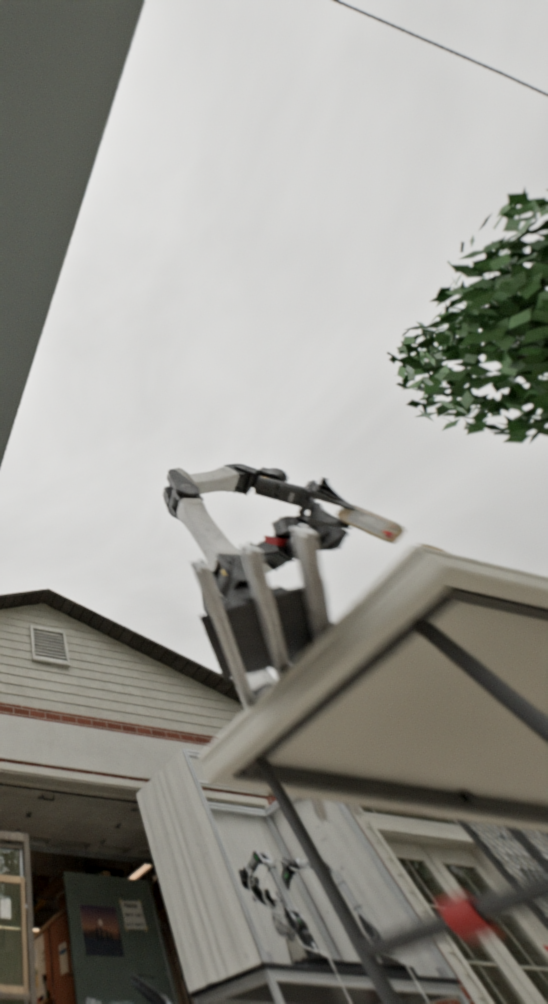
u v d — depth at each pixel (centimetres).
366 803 70.2
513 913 36.3
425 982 206.1
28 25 22.3
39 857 621.4
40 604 558.0
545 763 68.7
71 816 432.3
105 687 464.5
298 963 204.7
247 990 219.0
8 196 26.3
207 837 243.6
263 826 324.4
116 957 385.9
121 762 390.5
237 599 62.9
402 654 54.5
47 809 424.2
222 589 69.6
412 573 46.0
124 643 531.4
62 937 494.6
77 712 427.1
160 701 467.7
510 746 66.1
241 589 63.7
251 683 92.4
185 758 278.8
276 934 265.2
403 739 65.2
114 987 368.6
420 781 72.2
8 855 618.2
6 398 33.2
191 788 265.2
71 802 415.5
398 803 70.8
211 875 234.3
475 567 44.9
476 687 58.1
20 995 228.5
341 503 83.2
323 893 279.9
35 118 24.3
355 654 50.1
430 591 44.5
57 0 21.8
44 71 23.3
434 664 55.6
